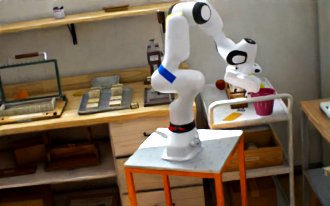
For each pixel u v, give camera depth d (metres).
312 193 3.567
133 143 3.078
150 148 2.605
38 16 3.422
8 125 3.044
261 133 3.252
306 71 3.595
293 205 3.030
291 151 2.917
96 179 3.782
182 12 2.455
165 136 2.724
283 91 3.637
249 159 3.016
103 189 3.772
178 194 3.194
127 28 3.466
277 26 3.489
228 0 3.425
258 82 2.820
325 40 3.372
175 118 2.470
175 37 2.394
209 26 2.570
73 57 3.518
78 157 3.405
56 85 3.547
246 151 3.000
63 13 3.287
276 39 3.517
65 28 3.454
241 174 2.726
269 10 3.453
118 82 3.471
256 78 2.831
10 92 3.553
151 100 3.102
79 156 3.418
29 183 3.166
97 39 3.484
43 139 3.489
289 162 2.946
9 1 3.384
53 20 3.290
